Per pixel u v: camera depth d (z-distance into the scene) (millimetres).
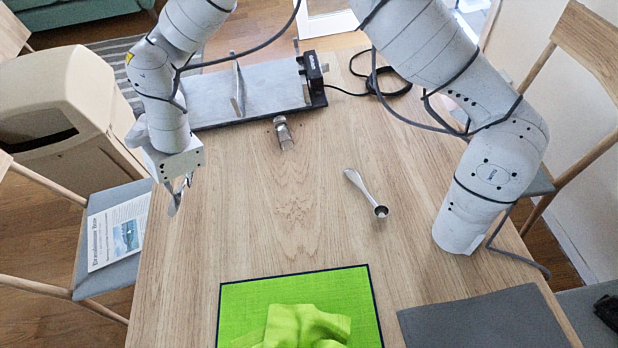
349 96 964
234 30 2664
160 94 517
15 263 1654
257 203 789
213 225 769
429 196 743
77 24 3060
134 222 1142
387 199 752
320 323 588
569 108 1206
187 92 1028
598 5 1022
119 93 1549
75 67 1255
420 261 661
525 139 403
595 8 1033
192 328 642
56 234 1725
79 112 1172
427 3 364
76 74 1241
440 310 603
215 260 718
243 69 1060
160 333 644
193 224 778
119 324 1413
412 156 812
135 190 1235
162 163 623
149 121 576
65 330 1428
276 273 684
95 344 1378
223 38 2616
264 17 2722
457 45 378
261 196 800
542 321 573
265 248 719
